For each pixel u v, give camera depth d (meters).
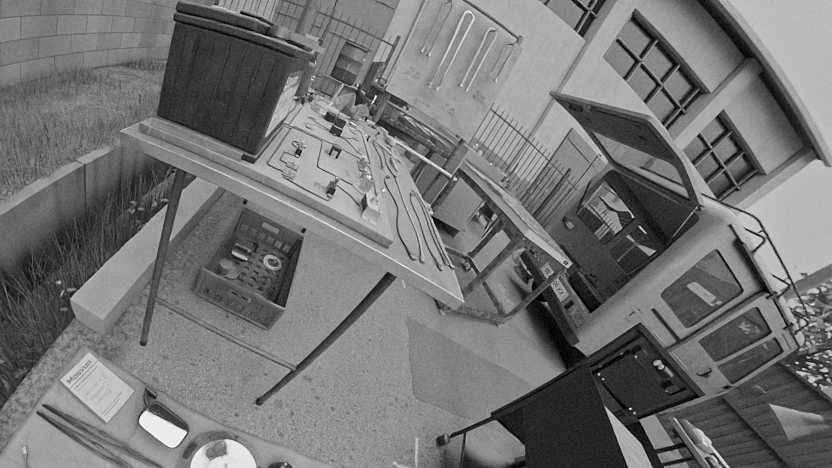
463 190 2.144
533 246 1.033
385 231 0.374
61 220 1.348
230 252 1.381
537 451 0.413
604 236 2.829
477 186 1.365
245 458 0.709
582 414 0.344
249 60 0.316
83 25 2.184
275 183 0.386
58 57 2.165
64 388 0.745
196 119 0.391
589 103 0.889
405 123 1.477
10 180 1.104
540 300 2.249
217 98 0.362
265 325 1.085
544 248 1.025
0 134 1.294
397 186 0.595
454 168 2.038
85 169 1.352
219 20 0.295
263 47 0.301
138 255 1.064
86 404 0.734
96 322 0.867
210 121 0.386
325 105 0.944
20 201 1.028
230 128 0.381
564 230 1.839
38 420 0.652
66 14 1.929
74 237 1.530
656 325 0.747
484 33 0.883
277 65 0.306
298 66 0.376
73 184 1.312
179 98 0.381
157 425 0.719
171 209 0.579
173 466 0.677
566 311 1.428
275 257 1.423
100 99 2.036
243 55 0.313
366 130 0.981
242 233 1.492
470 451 0.702
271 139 0.467
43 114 1.638
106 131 1.646
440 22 0.974
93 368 0.821
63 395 0.731
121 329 0.956
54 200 1.228
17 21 1.555
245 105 0.352
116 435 0.699
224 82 0.345
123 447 0.680
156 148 0.402
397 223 0.437
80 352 0.848
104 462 0.632
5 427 0.600
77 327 0.908
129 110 1.982
